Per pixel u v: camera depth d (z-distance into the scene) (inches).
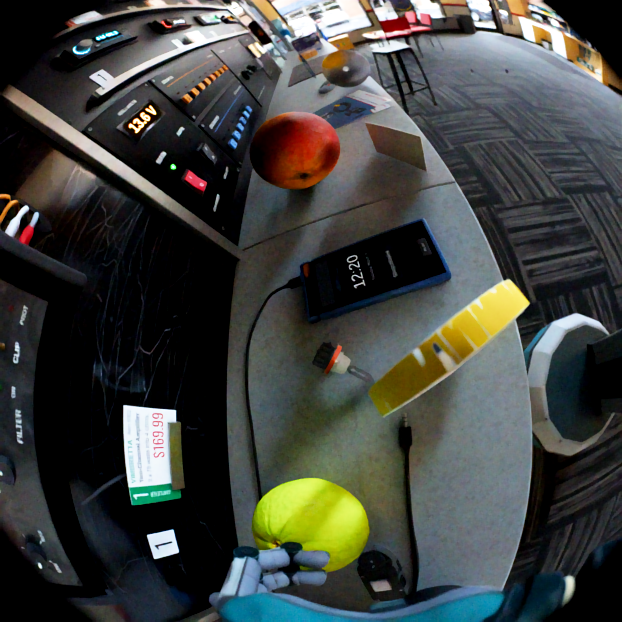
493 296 3.61
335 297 9.88
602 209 24.43
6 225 2.44
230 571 2.78
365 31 108.99
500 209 39.67
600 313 23.42
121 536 3.77
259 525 5.14
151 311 8.49
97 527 3.17
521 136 39.73
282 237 13.11
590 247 26.55
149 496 5.44
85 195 5.63
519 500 4.44
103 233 6.60
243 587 2.14
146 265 8.52
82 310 5.65
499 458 5.54
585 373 17.86
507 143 41.72
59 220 4.68
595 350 16.86
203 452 9.00
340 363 8.35
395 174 11.08
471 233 8.42
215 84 13.45
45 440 2.47
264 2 71.99
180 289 10.12
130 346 7.31
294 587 6.19
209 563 6.16
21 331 2.51
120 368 6.71
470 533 4.78
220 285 12.68
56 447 2.70
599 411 14.32
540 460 23.10
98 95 4.38
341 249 10.50
